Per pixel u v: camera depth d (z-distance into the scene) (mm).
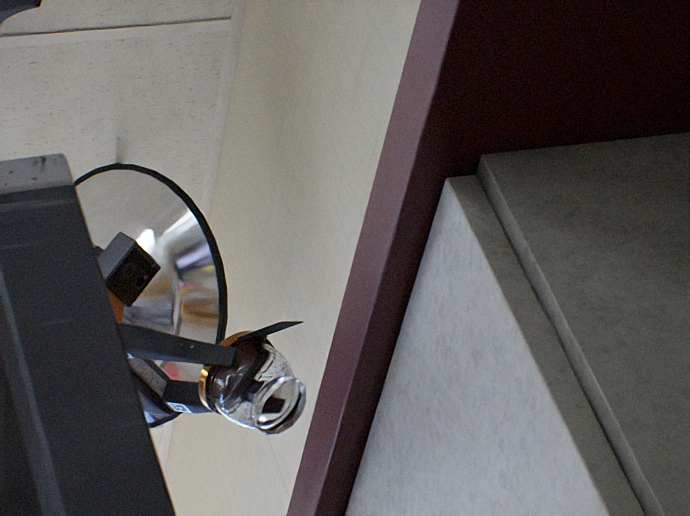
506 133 960
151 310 3180
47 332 608
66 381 595
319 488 1166
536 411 893
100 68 3346
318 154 3056
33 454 599
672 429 860
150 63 3376
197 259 3146
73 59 3308
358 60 2829
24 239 633
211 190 3681
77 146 3475
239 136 3469
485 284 933
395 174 979
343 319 1085
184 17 3318
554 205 949
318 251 3114
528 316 908
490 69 919
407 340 1044
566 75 941
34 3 1325
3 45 3229
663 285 923
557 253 925
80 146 3477
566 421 866
